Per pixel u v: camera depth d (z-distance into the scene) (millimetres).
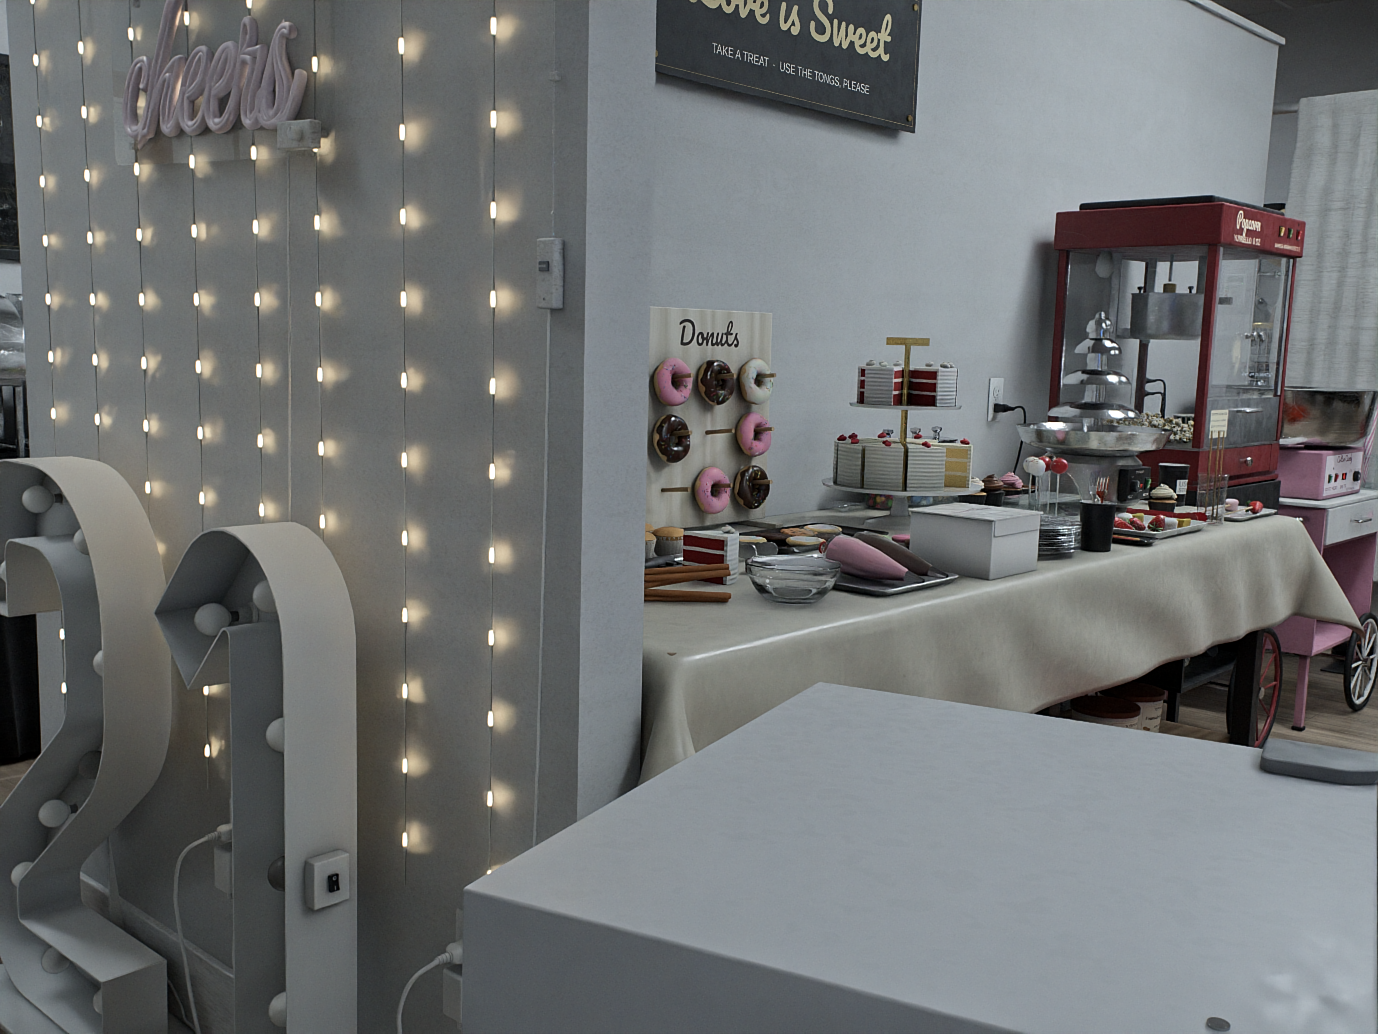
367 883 1809
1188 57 4158
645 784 818
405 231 1630
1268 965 601
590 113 1401
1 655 3411
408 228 1626
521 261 1490
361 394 1724
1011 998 562
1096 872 701
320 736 1646
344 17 1677
